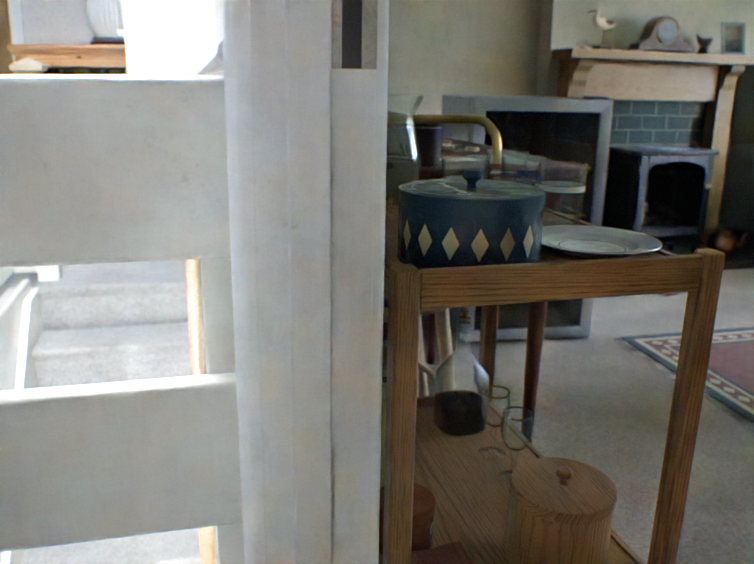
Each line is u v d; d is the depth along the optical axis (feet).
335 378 2.055
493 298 2.392
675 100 11.778
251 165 1.848
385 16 1.837
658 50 11.216
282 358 1.997
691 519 4.861
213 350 2.622
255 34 1.749
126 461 2.533
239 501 2.691
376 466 2.192
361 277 1.992
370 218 1.953
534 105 7.463
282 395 2.027
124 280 10.529
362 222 1.950
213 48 4.247
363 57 1.827
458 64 11.423
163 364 10.069
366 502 2.196
